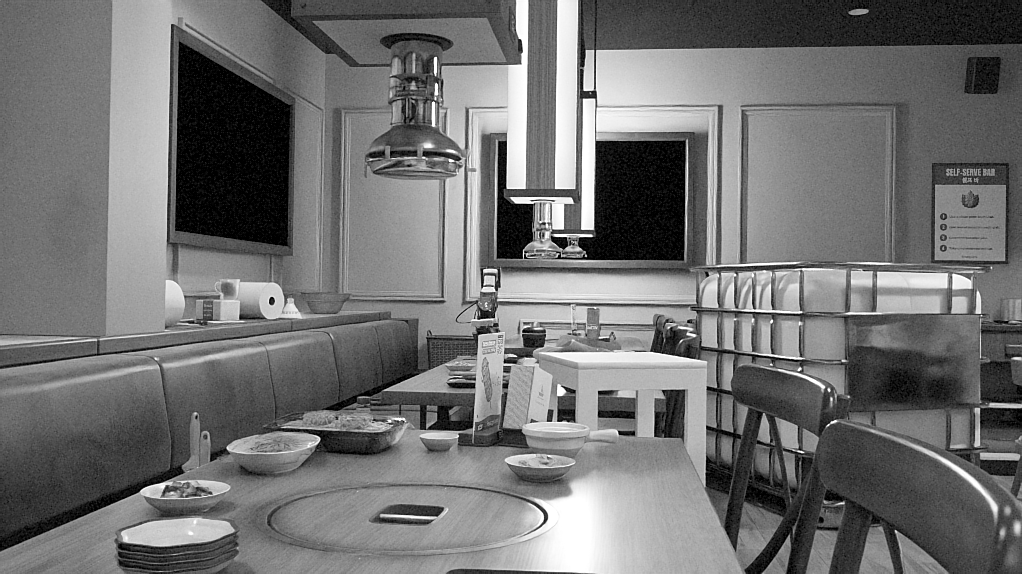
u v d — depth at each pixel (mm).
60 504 2197
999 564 596
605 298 6325
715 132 6244
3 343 2500
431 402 2715
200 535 994
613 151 6276
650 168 6247
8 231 2911
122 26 2944
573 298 6349
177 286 3593
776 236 6217
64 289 2887
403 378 6143
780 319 4398
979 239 6058
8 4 2921
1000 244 6043
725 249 6253
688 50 6299
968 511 710
